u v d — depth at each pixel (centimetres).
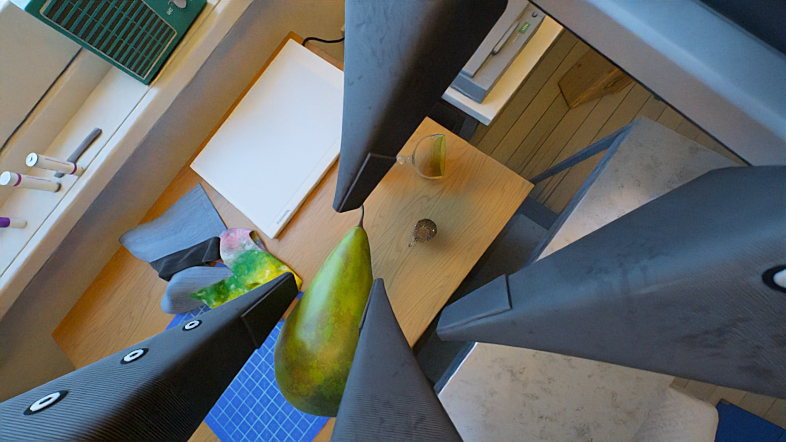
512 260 85.8
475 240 38.7
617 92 116.6
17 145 36.9
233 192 44.2
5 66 32.5
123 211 46.5
